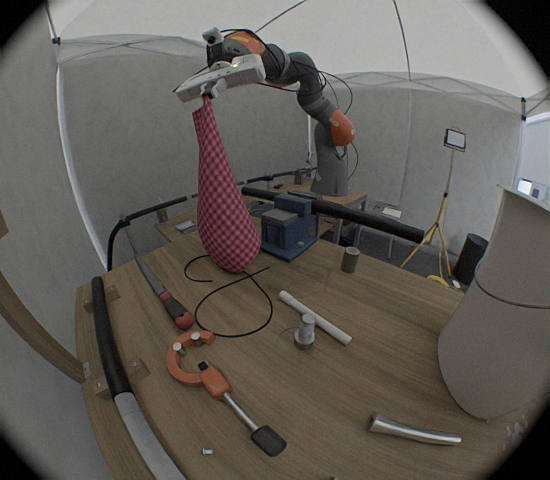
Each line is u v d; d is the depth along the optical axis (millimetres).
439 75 922
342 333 239
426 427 94
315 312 298
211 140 287
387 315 270
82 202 867
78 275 511
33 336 93
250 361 225
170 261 450
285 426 143
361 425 128
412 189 1801
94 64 510
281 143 2134
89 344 210
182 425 137
